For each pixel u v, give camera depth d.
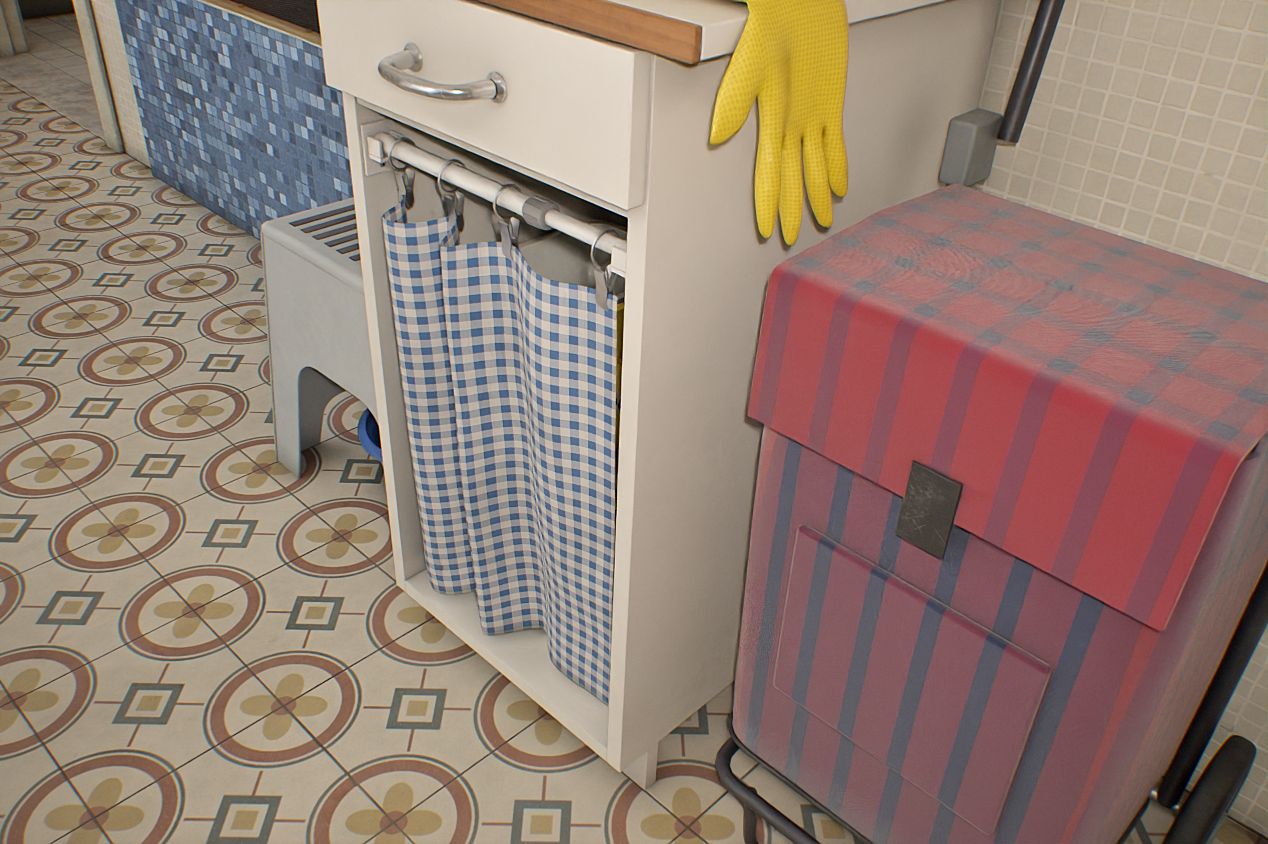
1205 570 0.601
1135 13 0.857
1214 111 0.843
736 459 0.923
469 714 1.139
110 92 2.407
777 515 0.811
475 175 0.849
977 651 0.709
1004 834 0.769
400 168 0.917
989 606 0.698
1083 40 0.893
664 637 0.963
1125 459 0.581
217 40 1.926
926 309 0.666
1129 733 0.675
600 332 0.811
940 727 0.760
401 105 0.825
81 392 1.630
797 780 0.922
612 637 0.929
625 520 0.849
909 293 0.683
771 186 0.675
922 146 0.932
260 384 1.670
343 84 0.872
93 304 1.865
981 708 0.725
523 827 1.026
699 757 1.104
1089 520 0.608
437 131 0.835
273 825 1.017
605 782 1.073
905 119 0.891
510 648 1.115
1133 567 0.598
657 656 0.968
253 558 1.331
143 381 1.663
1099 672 0.657
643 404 0.788
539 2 0.678
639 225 0.711
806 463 0.769
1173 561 0.581
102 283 1.933
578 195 0.746
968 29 0.905
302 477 1.474
